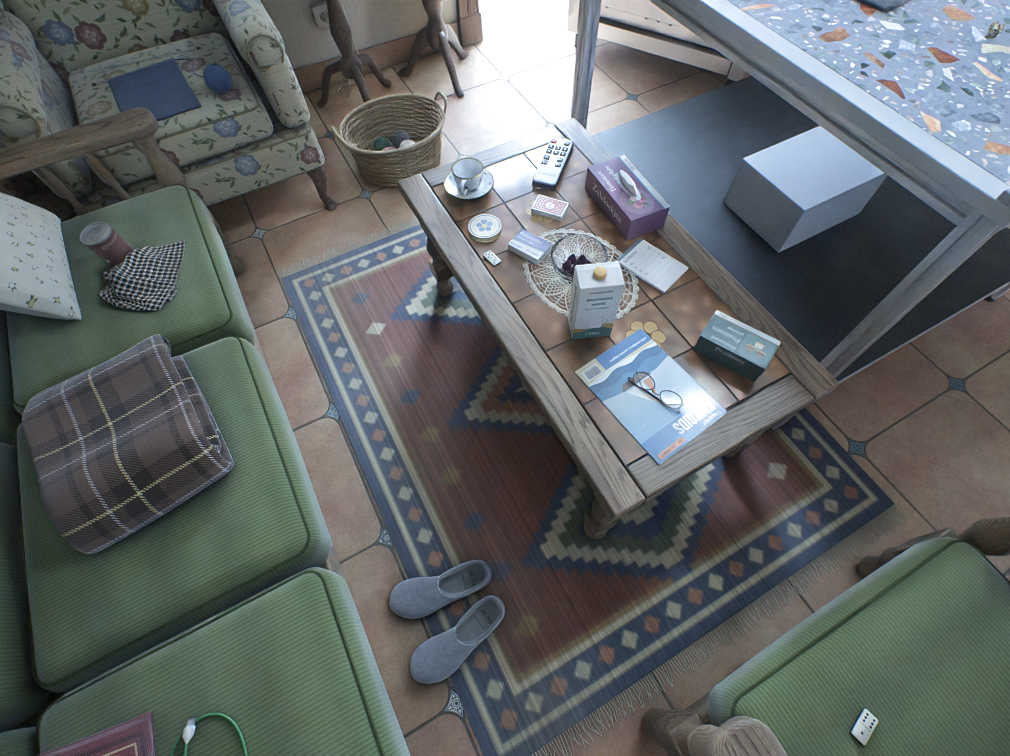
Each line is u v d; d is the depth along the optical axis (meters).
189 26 1.807
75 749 0.729
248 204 2.060
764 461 1.494
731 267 1.563
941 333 1.714
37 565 0.952
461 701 1.210
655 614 1.297
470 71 2.504
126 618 0.907
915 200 1.696
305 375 1.662
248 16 1.488
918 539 1.160
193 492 0.985
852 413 1.573
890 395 1.602
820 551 1.368
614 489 0.989
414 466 1.499
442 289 1.771
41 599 0.925
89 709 0.840
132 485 0.938
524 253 1.266
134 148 1.523
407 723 1.194
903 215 1.663
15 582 0.970
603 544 1.384
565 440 1.044
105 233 1.235
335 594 0.955
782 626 1.285
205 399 1.122
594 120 2.302
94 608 0.914
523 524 1.413
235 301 1.314
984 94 0.915
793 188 1.483
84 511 0.909
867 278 1.535
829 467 1.483
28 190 1.953
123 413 1.012
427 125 2.149
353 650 0.907
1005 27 1.023
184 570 0.946
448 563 1.364
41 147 1.305
